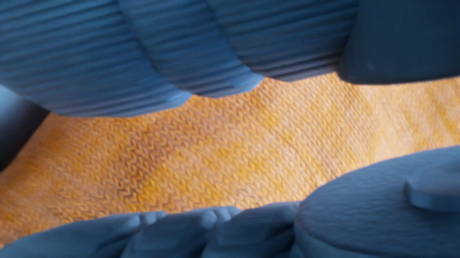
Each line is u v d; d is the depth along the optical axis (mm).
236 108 115
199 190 109
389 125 127
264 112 116
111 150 112
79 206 107
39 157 116
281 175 112
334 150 119
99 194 108
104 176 110
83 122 117
